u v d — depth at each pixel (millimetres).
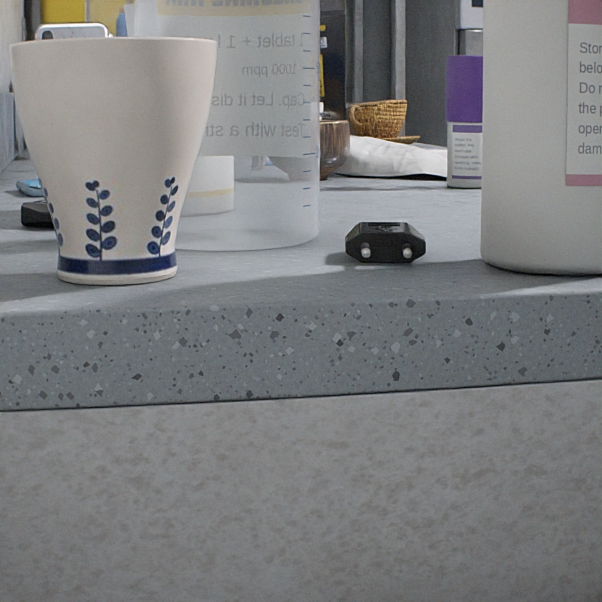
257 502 409
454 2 2456
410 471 419
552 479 432
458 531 428
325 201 760
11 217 675
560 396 426
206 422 400
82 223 426
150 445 398
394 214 680
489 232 468
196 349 395
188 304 393
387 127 1521
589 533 440
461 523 427
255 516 410
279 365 402
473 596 435
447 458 421
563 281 440
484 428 422
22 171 1087
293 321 400
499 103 452
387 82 3024
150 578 407
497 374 419
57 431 390
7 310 383
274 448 407
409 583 428
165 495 402
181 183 436
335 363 406
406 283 436
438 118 2610
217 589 413
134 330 389
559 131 437
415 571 427
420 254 485
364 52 2997
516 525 432
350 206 727
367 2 2974
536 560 437
